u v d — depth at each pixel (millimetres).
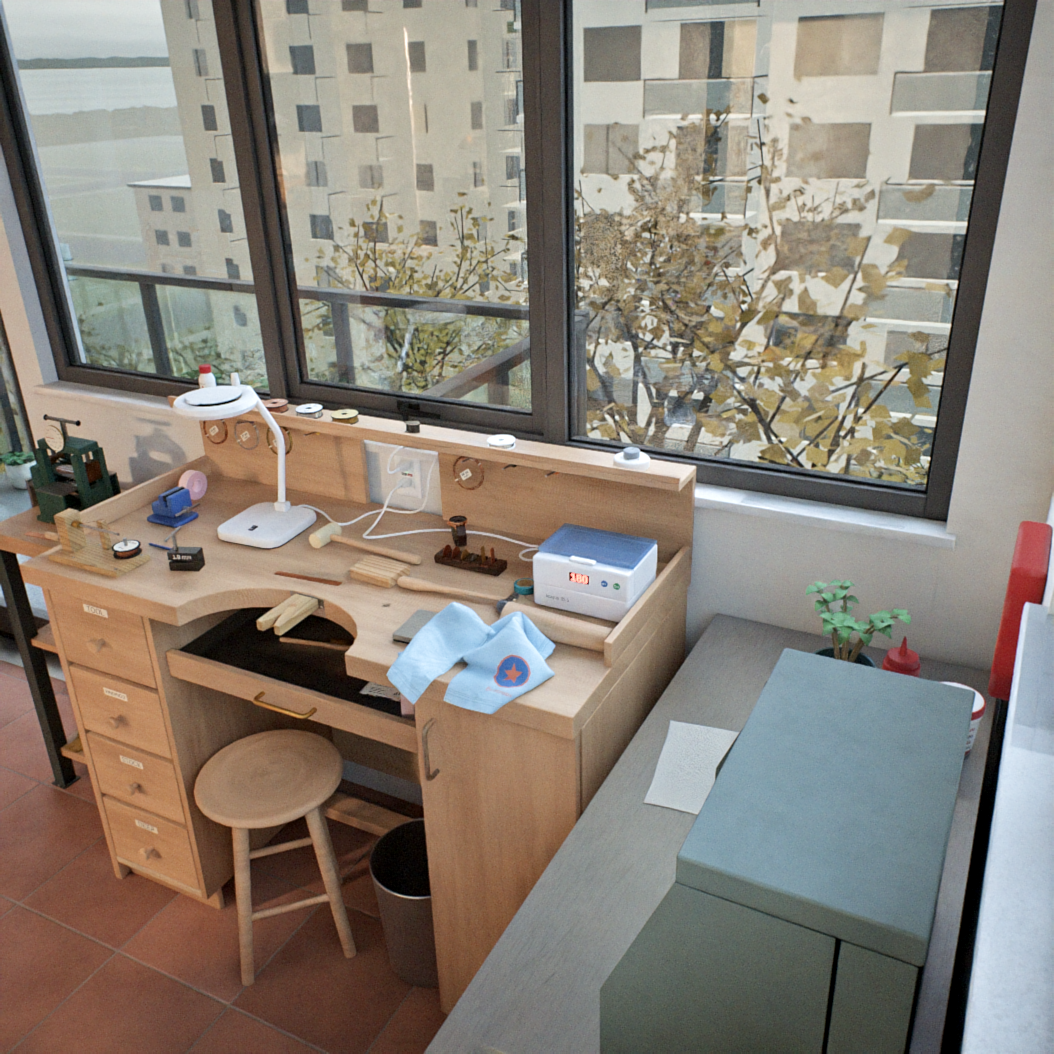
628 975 1079
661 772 1607
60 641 2242
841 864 965
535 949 1300
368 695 2034
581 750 1647
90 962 2306
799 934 947
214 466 2559
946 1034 1941
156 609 1975
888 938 901
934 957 1274
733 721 1725
